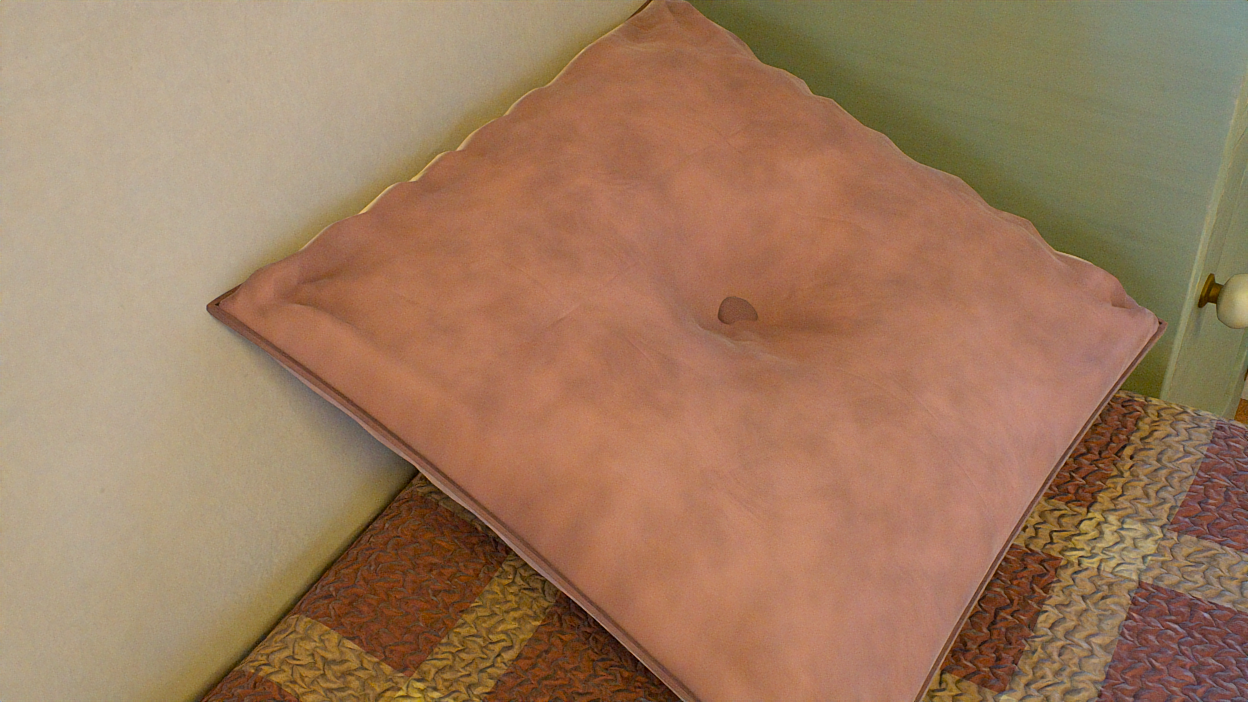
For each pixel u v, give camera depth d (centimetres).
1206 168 65.3
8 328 48.3
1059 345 62.4
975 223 65.0
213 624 63.2
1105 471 65.0
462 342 53.6
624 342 54.7
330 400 56.5
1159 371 74.5
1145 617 58.3
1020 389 59.7
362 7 57.7
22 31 44.9
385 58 60.0
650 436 52.2
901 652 52.1
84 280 50.4
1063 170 70.3
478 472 52.7
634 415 52.6
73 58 46.8
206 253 55.0
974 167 73.7
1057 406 60.7
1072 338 63.3
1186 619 58.0
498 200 58.8
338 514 68.5
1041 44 66.6
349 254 57.4
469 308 54.5
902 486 54.6
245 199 55.8
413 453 54.2
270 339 55.4
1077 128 68.3
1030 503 60.2
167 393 55.8
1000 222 66.8
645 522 51.1
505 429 52.0
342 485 67.9
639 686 58.1
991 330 60.7
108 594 56.9
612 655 59.5
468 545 64.8
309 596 62.7
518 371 53.1
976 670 57.0
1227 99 62.5
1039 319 62.8
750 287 62.9
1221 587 59.1
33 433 50.8
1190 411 68.2
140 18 48.6
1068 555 61.4
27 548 52.4
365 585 62.4
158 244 52.8
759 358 58.0
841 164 64.6
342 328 53.7
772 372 56.5
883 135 69.0
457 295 54.8
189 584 60.9
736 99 66.1
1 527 51.0
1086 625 58.2
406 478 72.5
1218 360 103.5
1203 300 74.5
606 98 64.0
